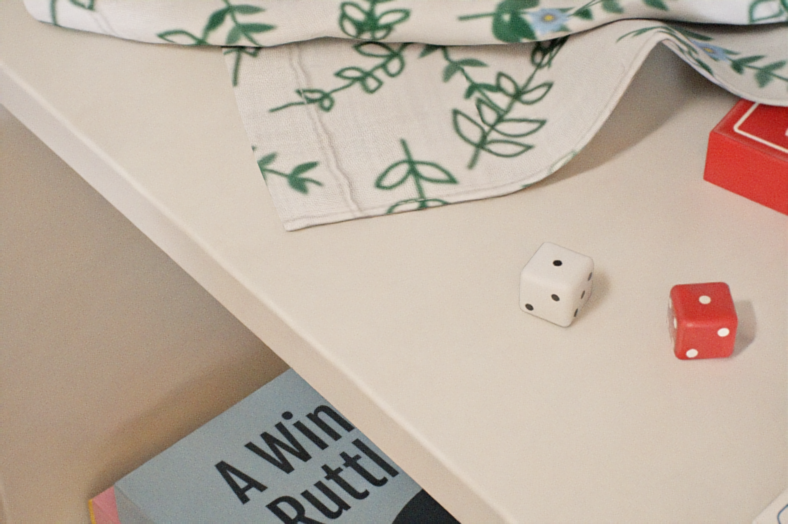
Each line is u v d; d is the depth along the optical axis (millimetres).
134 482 857
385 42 640
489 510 514
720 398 536
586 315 558
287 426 878
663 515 508
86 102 625
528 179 592
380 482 856
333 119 614
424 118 610
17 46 644
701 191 593
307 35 626
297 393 892
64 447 885
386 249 577
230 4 634
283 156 603
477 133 607
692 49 584
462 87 622
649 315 558
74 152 623
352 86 625
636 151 606
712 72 583
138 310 866
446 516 843
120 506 864
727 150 583
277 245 579
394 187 592
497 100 619
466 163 598
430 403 536
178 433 934
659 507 510
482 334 553
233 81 625
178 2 633
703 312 536
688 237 580
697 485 515
